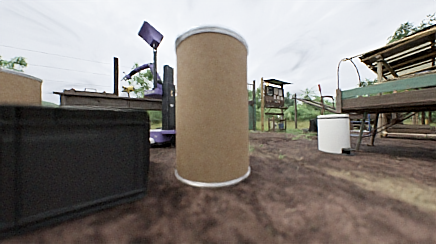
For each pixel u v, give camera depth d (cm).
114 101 178.7
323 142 129.5
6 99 107.2
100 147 45.7
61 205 40.3
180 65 69.1
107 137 46.8
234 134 64.8
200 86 61.9
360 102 123.0
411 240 32.8
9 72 108.5
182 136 67.4
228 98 63.3
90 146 44.2
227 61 63.4
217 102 61.5
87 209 43.6
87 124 43.9
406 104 100.6
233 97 64.8
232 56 64.9
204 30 61.3
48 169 38.9
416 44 327.7
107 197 46.6
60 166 40.3
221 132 61.8
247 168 74.6
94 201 44.6
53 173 39.5
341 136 118.5
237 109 66.4
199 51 62.1
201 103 61.7
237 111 66.3
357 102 124.9
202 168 61.2
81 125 43.0
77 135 42.5
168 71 166.6
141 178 52.8
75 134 42.2
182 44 67.6
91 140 44.4
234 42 65.7
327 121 125.5
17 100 112.8
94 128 44.9
